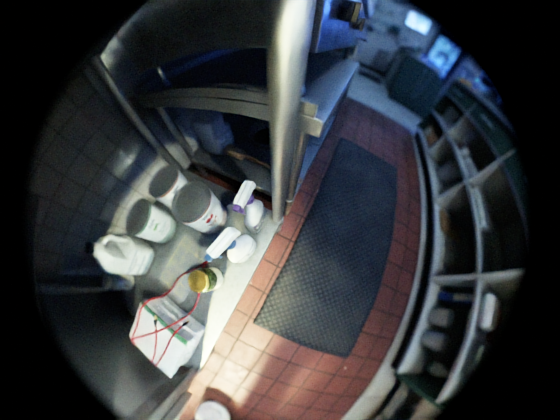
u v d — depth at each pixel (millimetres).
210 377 477
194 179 649
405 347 471
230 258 411
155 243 538
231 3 59
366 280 672
